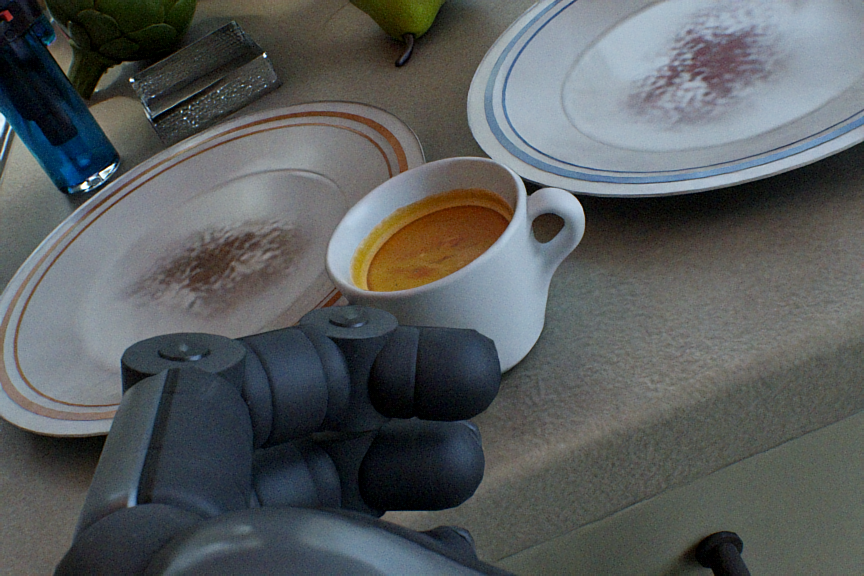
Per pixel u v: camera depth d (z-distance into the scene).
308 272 0.394
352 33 0.563
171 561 0.089
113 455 0.113
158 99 0.591
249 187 0.463
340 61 0.541
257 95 0.541
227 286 0.407
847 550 0.368
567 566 0.343
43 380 0.391
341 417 0.152
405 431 0.165
